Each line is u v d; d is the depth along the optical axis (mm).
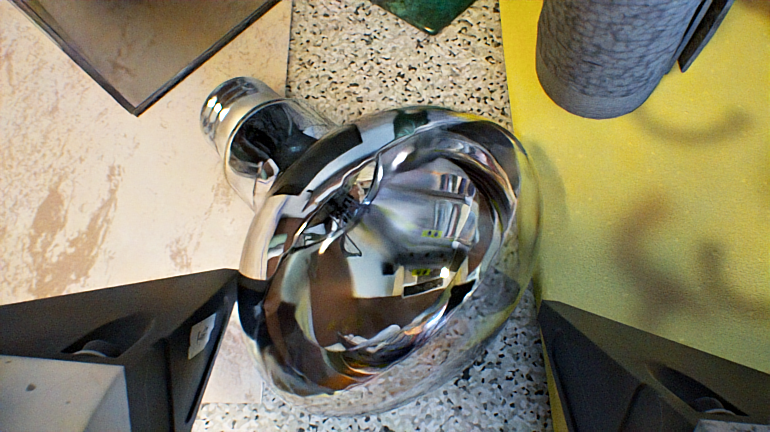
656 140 178
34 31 216
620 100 168
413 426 160
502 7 199
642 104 183
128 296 104
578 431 111
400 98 194
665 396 83
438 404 161
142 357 77
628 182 175
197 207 186
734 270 163
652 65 153
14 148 200
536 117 184
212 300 111
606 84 160
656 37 141
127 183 191
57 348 77
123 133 197
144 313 95
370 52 201
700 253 166
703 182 172
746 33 187
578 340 114
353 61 200
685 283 163
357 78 198
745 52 185
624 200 173
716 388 89
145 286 112
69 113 202
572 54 156
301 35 206
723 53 186
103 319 90
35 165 197
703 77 184
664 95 183
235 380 167
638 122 181
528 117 184
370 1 207
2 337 78
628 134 180
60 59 210
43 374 67
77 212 189
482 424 158
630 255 167
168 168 191
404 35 201
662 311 162
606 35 143
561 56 161
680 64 179
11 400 63
